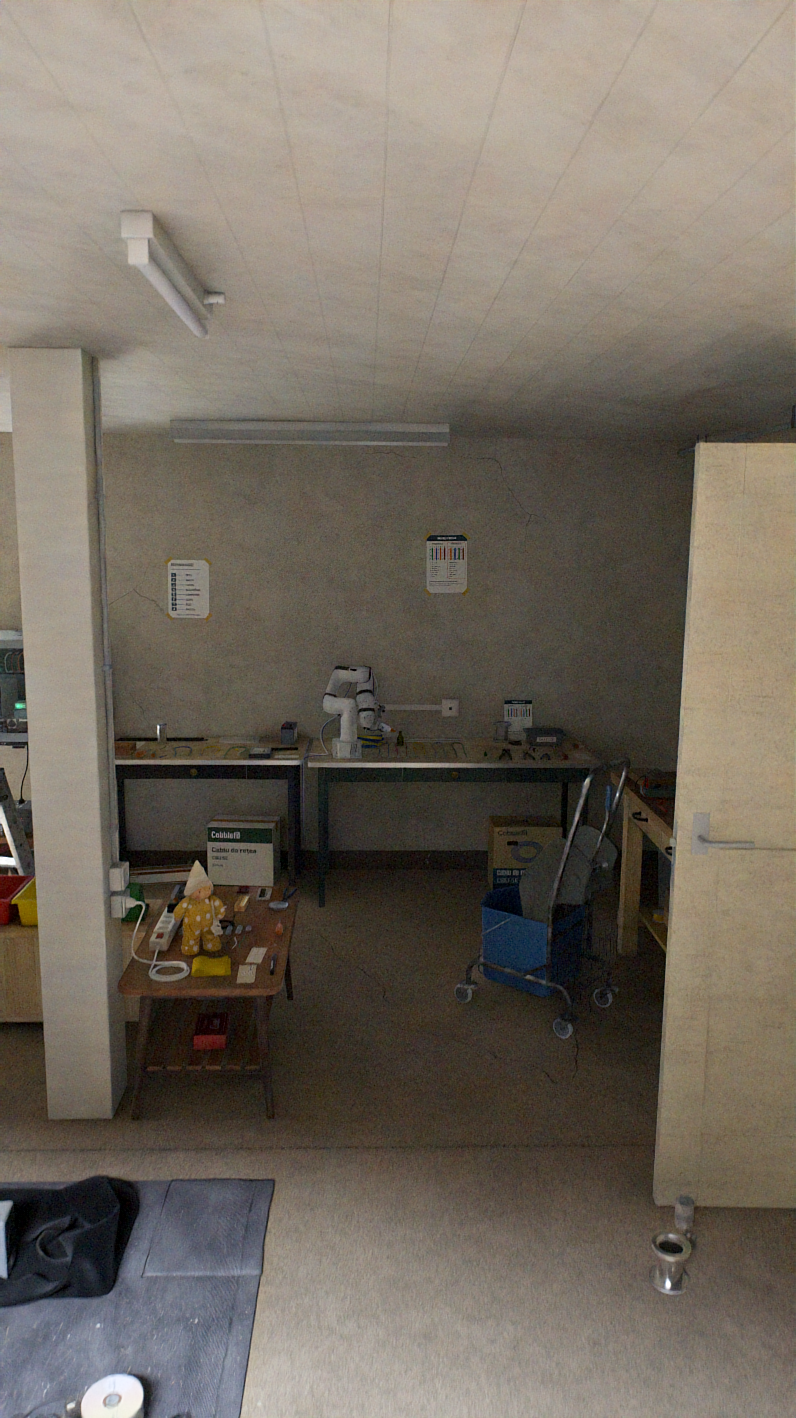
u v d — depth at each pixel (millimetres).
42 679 2874
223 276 1961
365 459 5096
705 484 2397
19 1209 2641
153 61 1072
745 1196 2705
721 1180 2699
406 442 4547
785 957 2603
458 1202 2736
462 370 3041
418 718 5328
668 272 1900
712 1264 2511
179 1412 2066
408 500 5136
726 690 2478
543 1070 3418
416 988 4029
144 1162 2897
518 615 5252
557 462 5127
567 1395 2123
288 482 5104
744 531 2425
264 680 5269
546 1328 2302
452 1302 2378
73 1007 3043
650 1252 2551
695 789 2522
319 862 4857
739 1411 2088
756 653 2473
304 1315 2334
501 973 3804
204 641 5226
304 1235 2601
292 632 5232
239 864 5090
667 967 2623
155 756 4820
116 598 5175
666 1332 2294
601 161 1344
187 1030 3343
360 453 5090
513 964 3762
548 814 5437
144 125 1240
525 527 5177
